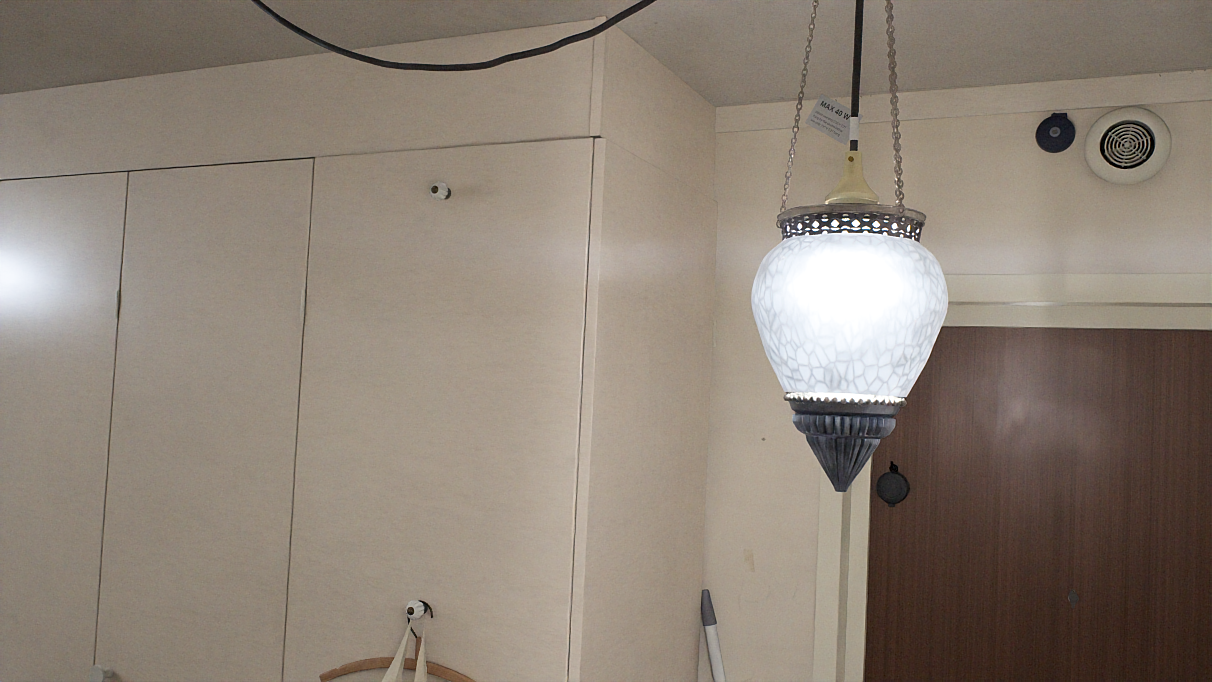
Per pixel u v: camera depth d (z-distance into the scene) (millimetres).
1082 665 1995
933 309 747
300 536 1939
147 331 2147
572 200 1739
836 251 741
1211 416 1930
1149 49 1784
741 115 2243
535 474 1735
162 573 2084
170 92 2195
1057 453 2039
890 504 2148
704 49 1900
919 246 764
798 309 748
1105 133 1949
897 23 1724
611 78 1782
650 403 1919
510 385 1767
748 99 2202
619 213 1776
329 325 1942
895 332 737
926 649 2120
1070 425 2032
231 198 2070
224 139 2119
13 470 2299
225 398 2042
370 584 1864
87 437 2203
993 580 2074
